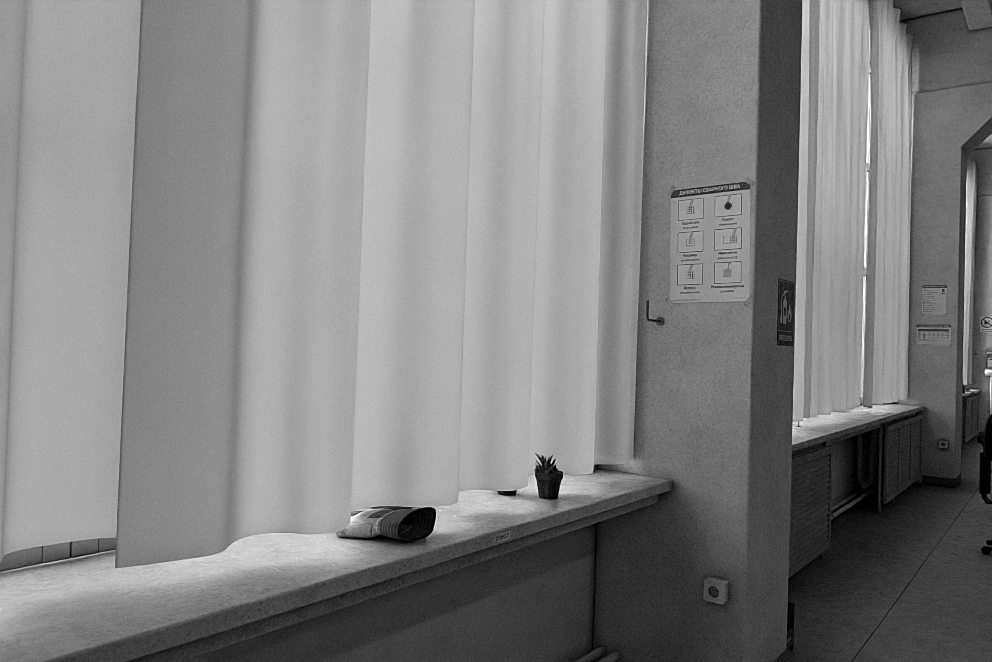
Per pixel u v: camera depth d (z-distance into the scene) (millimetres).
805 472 4181
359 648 1983
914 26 7731
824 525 4523
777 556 2860
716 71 2724
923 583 4193
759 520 2686
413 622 2146
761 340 2674
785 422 2915
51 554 1532
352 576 1534
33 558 1505
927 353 7516
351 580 1532
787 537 2959
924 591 4050
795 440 4146
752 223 2625
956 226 7401
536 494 2405
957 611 3743
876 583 4168
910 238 7644
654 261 2846
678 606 2740
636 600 2842
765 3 2661
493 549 1995
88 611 1270
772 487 2799
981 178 12400
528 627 2605
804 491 4166
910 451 6939
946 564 4596
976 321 12332
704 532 2691
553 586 2728
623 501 2462
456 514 2087
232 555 1625
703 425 2707
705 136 2741
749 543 2606
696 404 2726
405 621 2120
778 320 2819
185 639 1244
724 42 2709
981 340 12280
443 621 2249
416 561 1684
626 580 2870
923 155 7598
